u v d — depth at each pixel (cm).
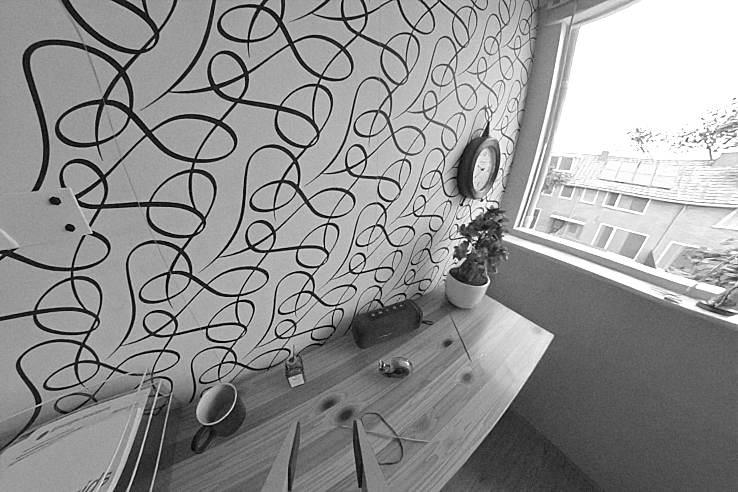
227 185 34.9
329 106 39.0
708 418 46.4
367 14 35.1
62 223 23.1
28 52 16.9
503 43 57.9
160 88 24.7
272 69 31.5
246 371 53.1
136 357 35.8
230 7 24.8
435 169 62.7
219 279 40.3
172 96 25.9
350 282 61.5
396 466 33.7
